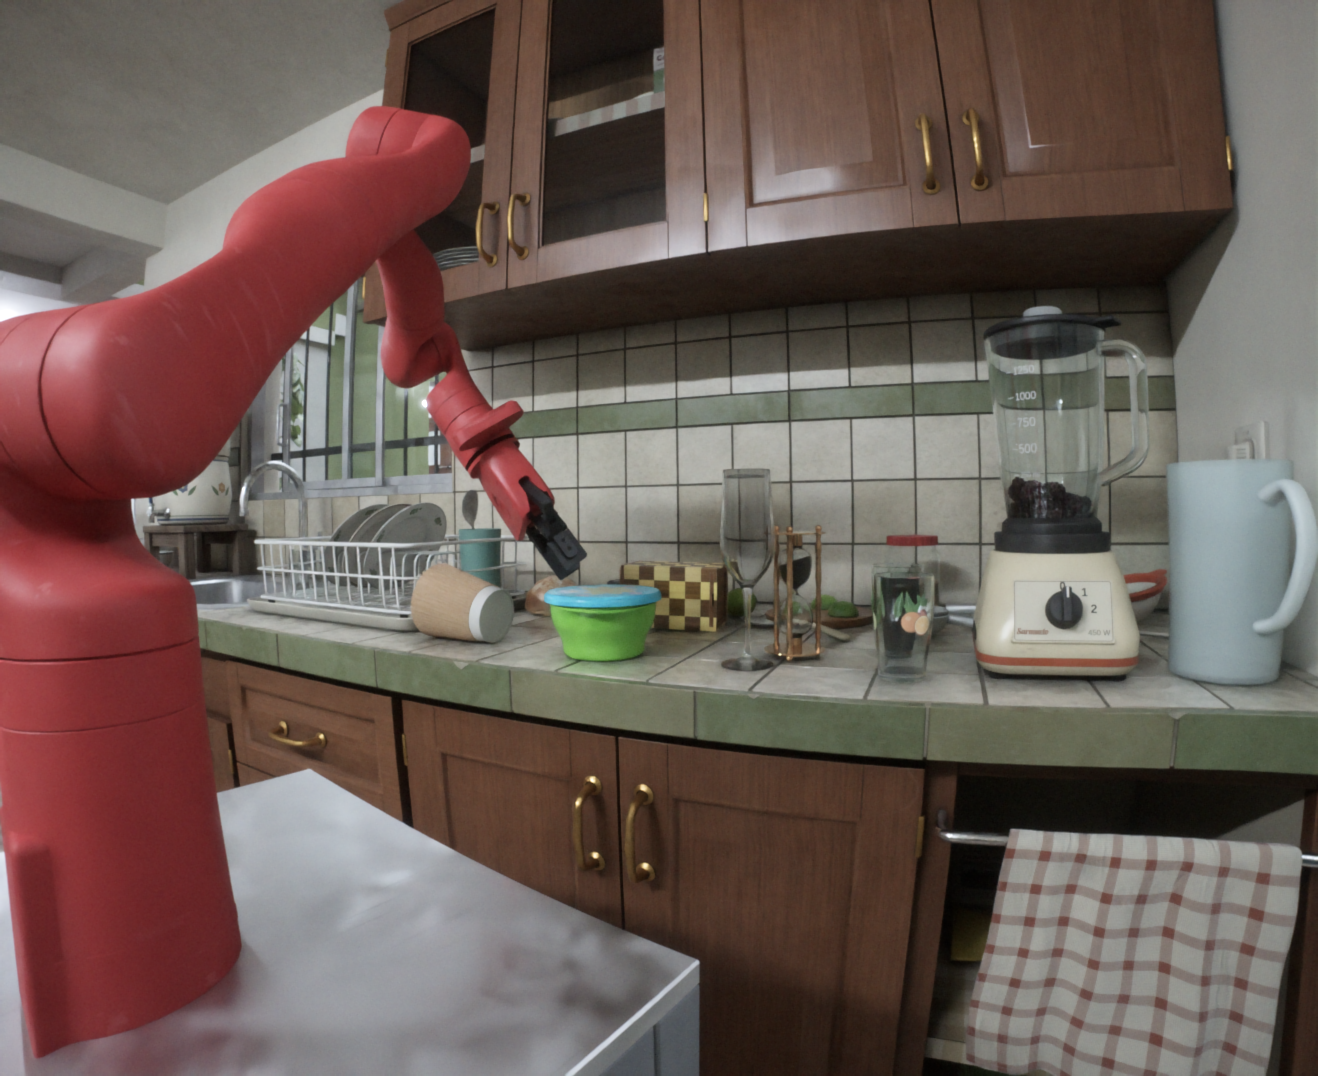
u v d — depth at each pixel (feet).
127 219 6.477
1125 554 3.218
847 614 3.199
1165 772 1.687
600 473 4.451
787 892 2.097
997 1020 1.705
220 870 0.911
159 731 0.820
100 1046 0.723
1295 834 1.610
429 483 5.307
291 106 5.391
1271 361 2.037
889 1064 1.945
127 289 9.229
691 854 2.250
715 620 3.125
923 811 1.983
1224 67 2.164
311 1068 0.721
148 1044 0.732
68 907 0.727
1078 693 1.828
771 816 2.141
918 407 3.650
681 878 2.274
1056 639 1.943
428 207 1.733
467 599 2.792
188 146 5.770
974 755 1.792
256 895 1.112
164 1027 0.762
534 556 4.681
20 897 0.695
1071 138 2.359
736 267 3.249
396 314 2.392
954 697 1.899
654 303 3.850
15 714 0.718
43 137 5.301
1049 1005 1.660
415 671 2.604
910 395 3.665
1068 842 1.652
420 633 3.080
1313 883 1.516
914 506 3.677
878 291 3.571
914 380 3.656
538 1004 0.890
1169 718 1.572
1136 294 3.144
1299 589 1.546
